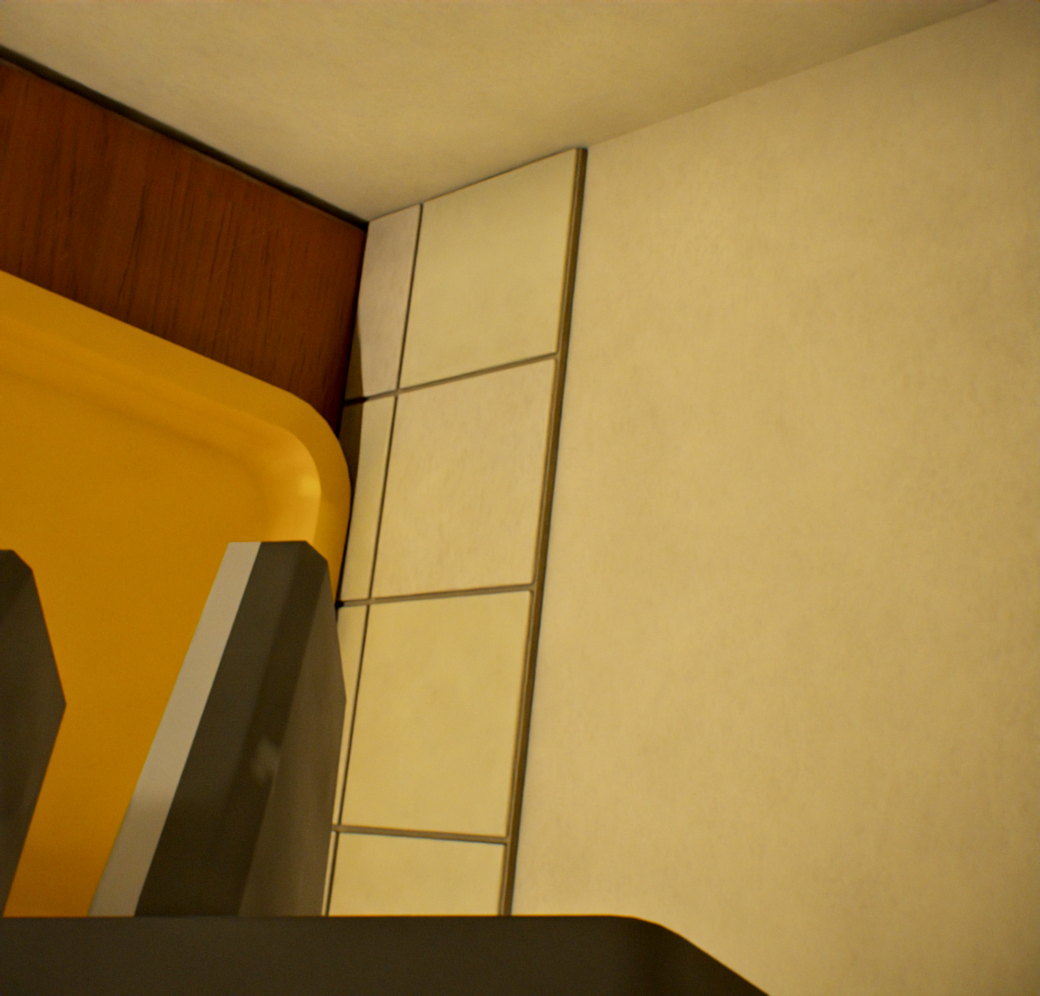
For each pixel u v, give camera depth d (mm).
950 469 516
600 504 629
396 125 699
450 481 690
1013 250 522
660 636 586
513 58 633
